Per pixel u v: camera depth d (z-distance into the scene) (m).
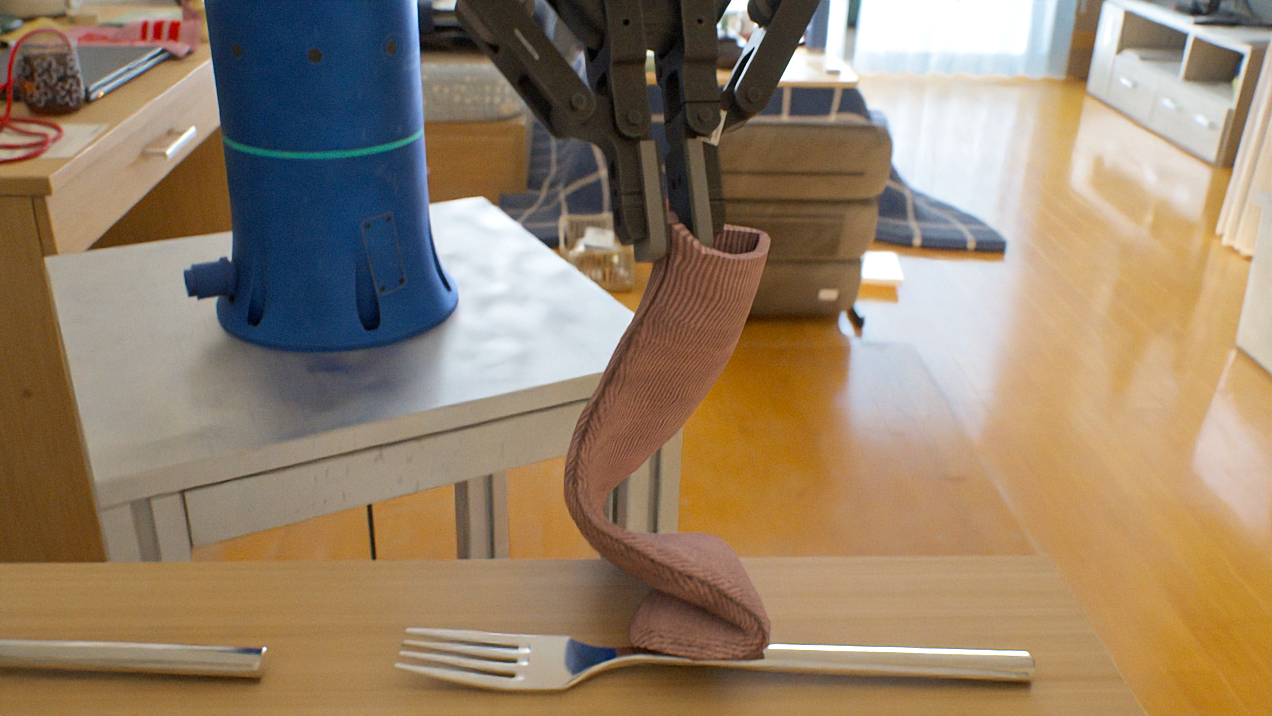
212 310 0.765
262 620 0.397
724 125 0.386
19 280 1.310
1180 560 1.901
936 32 5.166
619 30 0.368
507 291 0.808
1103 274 3.066
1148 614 1.770
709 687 0.373
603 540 0.379
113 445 0.606
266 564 0.426
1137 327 2.756
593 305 0.790
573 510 0.384
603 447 0.412
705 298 0.386
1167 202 3.649
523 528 1.932
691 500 2.024
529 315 0.772
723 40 3.365
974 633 0.401
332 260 0.704
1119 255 3.201
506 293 0.805
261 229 0.703
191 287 0.722
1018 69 5.229
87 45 1.767
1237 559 1.907
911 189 3.592
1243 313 2.628
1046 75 5.231
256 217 0.701
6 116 1.416
